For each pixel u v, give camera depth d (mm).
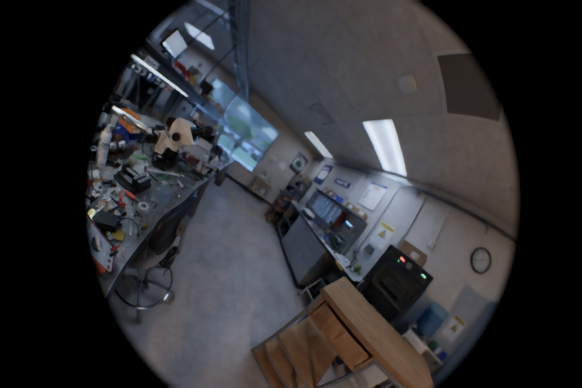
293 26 792
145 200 331
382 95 1041
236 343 653
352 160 3042
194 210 1395
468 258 693
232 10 464
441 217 1183
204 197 2021
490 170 418
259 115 3636
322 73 1316
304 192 4188
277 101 2913
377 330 492
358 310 602
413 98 784
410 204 1644
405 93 811
